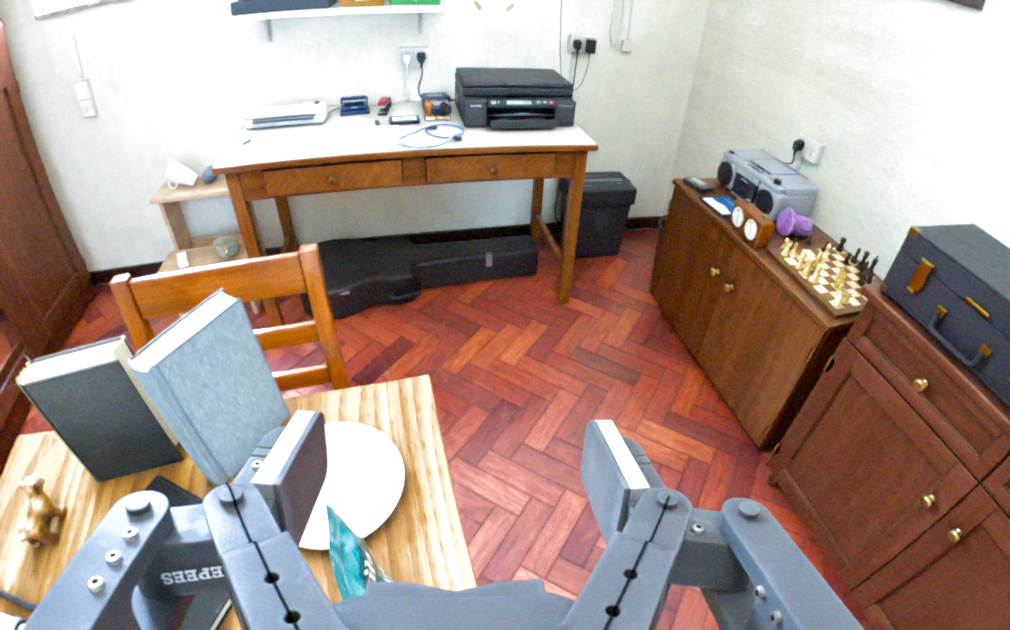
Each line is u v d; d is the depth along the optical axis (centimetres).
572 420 163.0
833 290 130.6
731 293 159.0
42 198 134.1
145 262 184.8
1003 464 73.4
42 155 137.4
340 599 46.0
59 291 144.5
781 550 9.0
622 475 11.5
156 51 139.3
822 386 119.6
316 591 6.1
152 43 137.0
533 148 160.8
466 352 182.2
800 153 166.9
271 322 167.3
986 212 107.6
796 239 147.8
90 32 123.0
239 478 9.4
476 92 165.2
